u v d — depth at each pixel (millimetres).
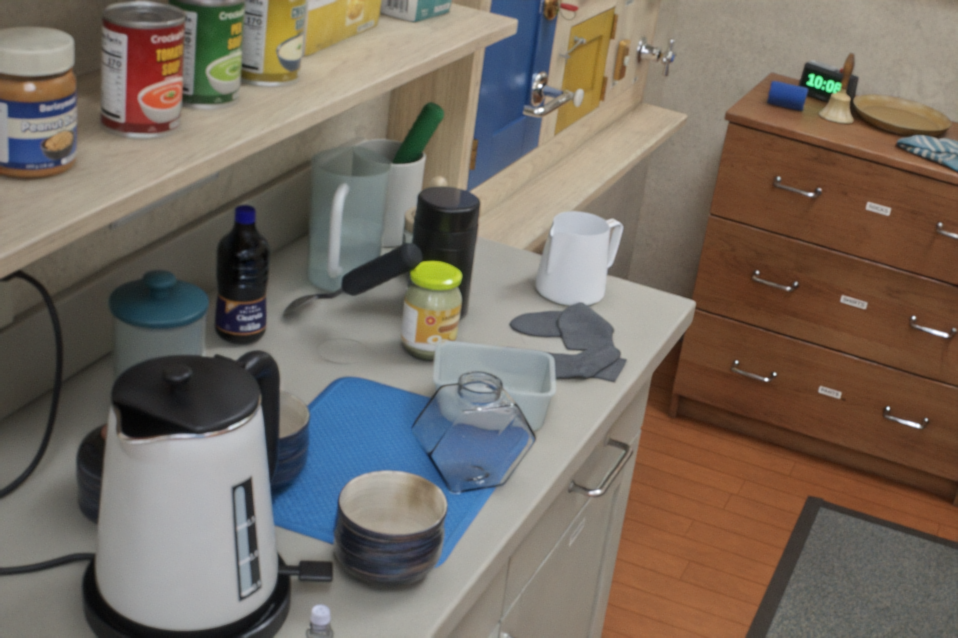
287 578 1155
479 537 1304
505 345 1665
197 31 1231
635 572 2780
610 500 1957
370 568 1168
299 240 1818
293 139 1763
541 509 1403
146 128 1172
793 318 3163
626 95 2750
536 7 2137
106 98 1161
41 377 1349
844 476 3286
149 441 976
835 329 3144
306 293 1684
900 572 2954
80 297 1379
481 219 2153
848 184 3000
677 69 3486
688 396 3322
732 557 2894
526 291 1812
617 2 2508
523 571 1564
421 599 1202
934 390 3133
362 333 1621
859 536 3053
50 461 1263
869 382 3172
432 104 1811
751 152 3035
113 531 1030
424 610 1190
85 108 1216
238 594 1070
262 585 1096
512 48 2093
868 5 3286
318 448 1381
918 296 3056
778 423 3281
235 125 1247
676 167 3592
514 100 2170
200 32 1232
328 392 1483
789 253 3103
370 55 1520
